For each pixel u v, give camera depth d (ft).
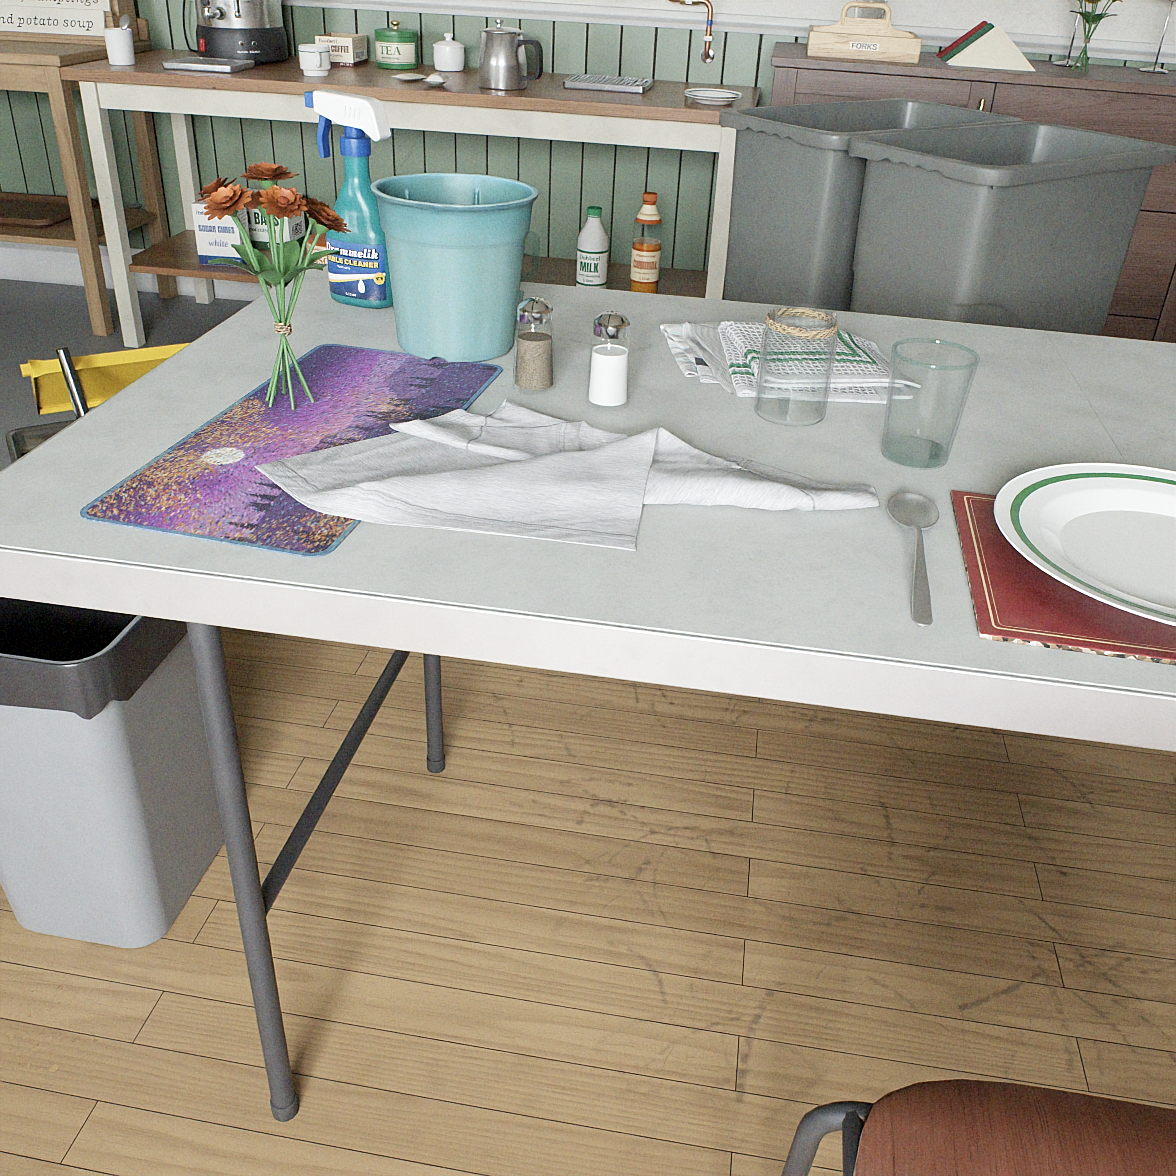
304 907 4.764
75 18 10.304
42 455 2.919
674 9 10.022
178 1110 3.926
